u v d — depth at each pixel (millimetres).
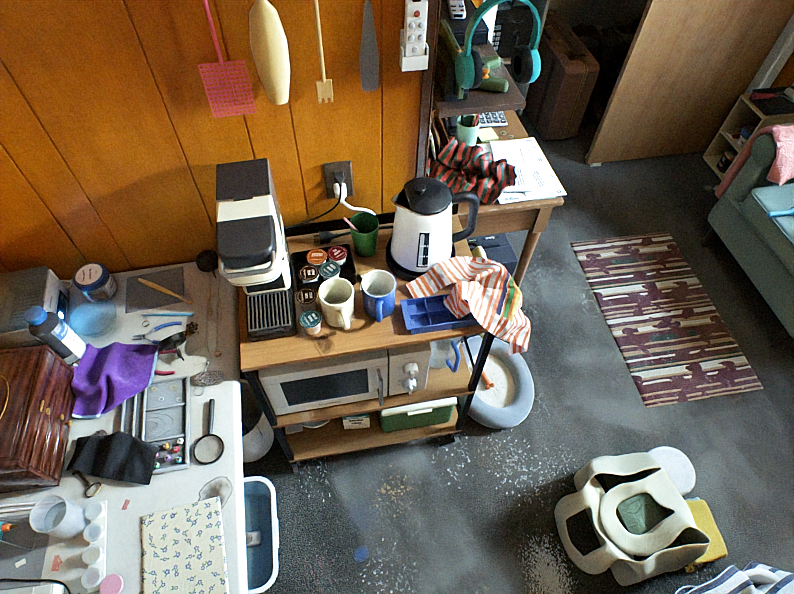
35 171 1073
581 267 2323
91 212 1193
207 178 1180
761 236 2000
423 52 1001
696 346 2088
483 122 1711
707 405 1943
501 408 1851
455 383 1508
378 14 945
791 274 1889
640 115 2496
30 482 987
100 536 969
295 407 1408
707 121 2612
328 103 1080
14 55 874
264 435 1714
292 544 1654
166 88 983
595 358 2058
